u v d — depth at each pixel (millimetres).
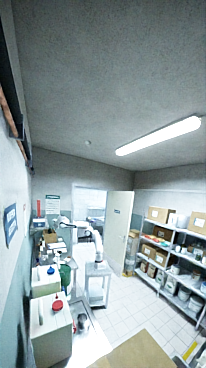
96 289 2152
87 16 446
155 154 2003
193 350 1485
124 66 652
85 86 821
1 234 419
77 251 4055
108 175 3129
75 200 4734
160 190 2810
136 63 627
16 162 723
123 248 2821
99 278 2836
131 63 631
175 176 2500
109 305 2121
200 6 376
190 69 614
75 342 885
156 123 1171
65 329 549
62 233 2890
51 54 612
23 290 808
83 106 1038
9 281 482
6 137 480
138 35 497
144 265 2879
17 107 399
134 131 1379
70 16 449
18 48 582
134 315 1967
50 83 810
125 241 2750
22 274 826
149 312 2047
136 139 1536
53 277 859
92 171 2882
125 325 1782
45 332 498
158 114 1035
